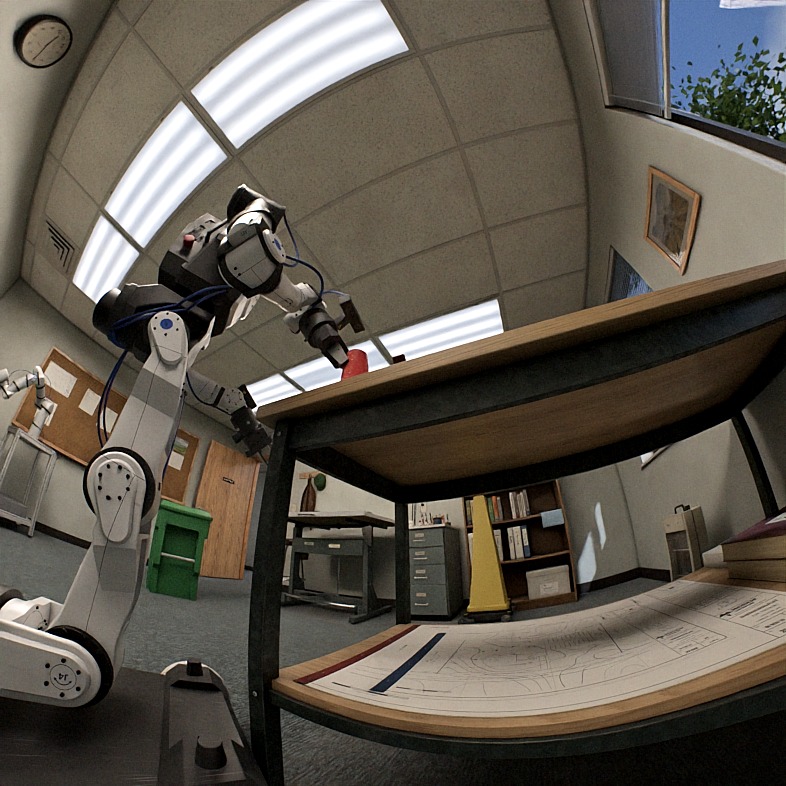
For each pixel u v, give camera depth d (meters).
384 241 1.806
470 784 0.176
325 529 2.998
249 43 0.652
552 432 0.683
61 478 1.684
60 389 1.885
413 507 2.944
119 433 0.374
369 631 1.534
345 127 1.167
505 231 1.699
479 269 1.979
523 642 0.452
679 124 0.421
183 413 3.568
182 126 0.965
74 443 1.947
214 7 0.417
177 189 1.306
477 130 1.158
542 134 1.108
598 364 0.362
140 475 0.349
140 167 1.088
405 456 0.791
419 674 0.363
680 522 0.802
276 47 0.709
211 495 3.472
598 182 1.175
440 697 0.266
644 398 0.546
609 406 0.573
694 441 0.936
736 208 0.349
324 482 3.594
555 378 0.387
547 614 1.432
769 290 0.207
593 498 2.141
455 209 1.596
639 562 1.584
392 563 2.682
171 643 0.698
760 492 0.380
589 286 1.958
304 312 0.711
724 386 0.507
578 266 1.865
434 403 0.464
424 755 0.291
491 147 1.234
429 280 2.081
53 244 1.260
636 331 0.351
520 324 2.441
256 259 0.482
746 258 0.391
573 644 0.355
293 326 0.733
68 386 1.993
